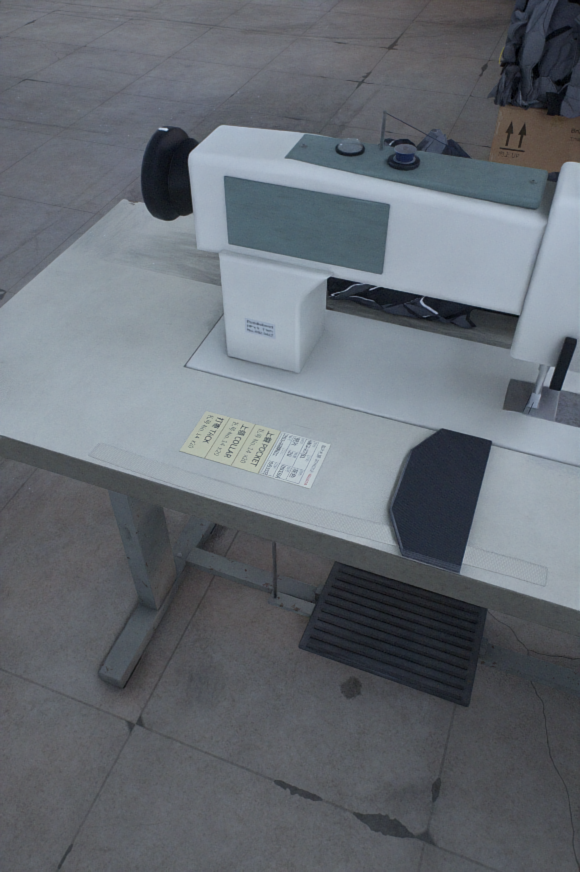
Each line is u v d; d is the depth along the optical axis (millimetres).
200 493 755
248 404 852
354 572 1459
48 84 3654
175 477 770
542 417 827
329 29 4254
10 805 1237
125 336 947
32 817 1224
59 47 4059
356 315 976
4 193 2823
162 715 1347
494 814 1222
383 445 802
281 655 1431
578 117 2338
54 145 3135
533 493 752
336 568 1465
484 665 1413
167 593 1482
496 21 4339
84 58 3926
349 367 894
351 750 1299
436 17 4405
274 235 767
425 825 1210
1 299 2311
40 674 1406
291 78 3688
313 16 4438
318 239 750
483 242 688
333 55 3931
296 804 1235
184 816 1223
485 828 1206
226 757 1292
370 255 740
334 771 1273
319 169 708
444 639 1335
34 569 1579
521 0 2425
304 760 1287
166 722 1337
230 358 908
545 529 719
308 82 3647
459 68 3773
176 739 1315
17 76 3738
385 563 711
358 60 3871
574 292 683
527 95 2341
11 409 849
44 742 1313
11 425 829
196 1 4688
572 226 644
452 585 695
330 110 3388
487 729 1324
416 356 908
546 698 1364
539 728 1324
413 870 1164
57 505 1707
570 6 2212
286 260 787
